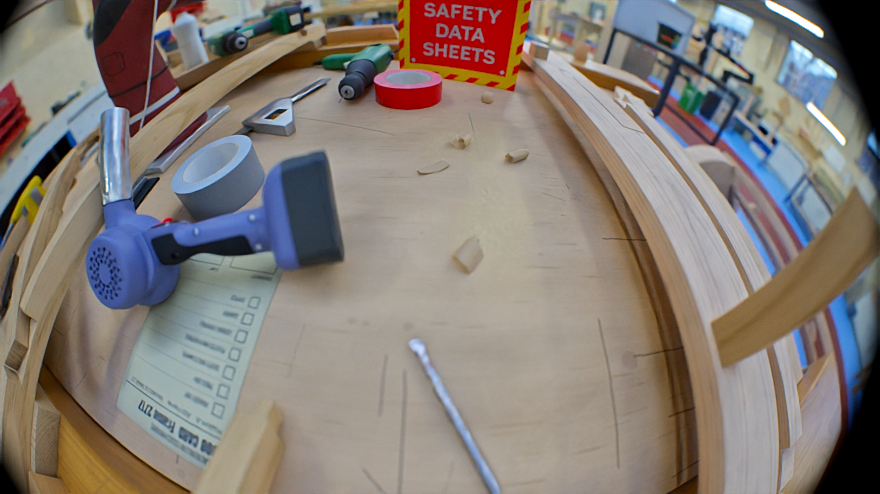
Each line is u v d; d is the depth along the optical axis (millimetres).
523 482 122
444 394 157
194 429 128
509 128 376
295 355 175
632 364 165
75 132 844
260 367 167
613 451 126
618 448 126
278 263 169
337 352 178
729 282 125
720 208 187
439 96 416
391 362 175
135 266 136
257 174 278
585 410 148
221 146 275
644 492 99
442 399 155
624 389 154
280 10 442
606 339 180
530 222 256
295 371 167
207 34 2020
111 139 132
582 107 287
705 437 77
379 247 235
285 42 448
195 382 151
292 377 165
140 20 168
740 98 1035
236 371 161
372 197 274
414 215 259
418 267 223
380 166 307
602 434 135
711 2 2421
